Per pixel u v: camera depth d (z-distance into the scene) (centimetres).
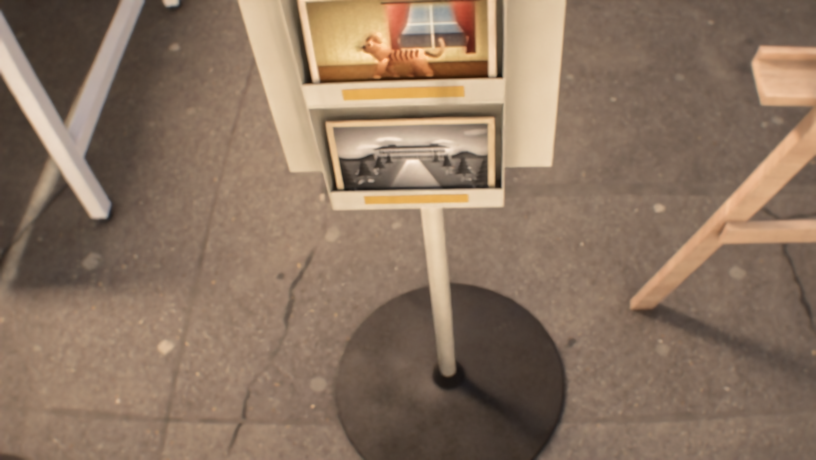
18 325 151.5
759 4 197.0
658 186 161.4
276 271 155.4
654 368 136.5
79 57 203.7
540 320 144.4
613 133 171.5
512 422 130.4
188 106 187.1
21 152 182.8
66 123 187.6
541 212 159.6
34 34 213.2
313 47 59.7
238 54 197.6
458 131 67.7
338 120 70.7
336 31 58.5
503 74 60.4
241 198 167.7
